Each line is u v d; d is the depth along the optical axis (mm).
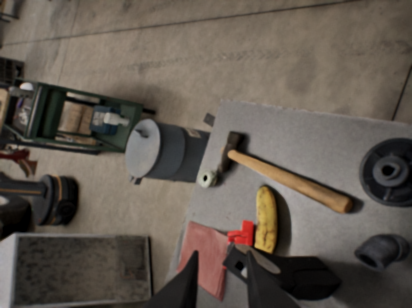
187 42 2992
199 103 2735
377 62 1742
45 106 2706
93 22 4695
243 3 2547
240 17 2546
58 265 2500
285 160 863
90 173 3995
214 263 974
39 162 5419
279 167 873
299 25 2138
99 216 3661
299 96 2052
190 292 245
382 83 1706
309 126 829
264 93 2256
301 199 812
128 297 2656
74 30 5214
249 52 2419
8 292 2324
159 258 2788
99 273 2618
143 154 2152
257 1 2443
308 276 685
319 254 758
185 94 2891
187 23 3039
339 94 1865
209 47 2757
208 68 2723
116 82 3883
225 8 2690
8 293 2321
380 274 662
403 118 1609
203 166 1085
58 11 5986
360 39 1829
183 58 2998
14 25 8554
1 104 3284
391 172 646
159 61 3281
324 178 778
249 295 263
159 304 222
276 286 237
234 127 1013
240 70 2456
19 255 2402
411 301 618
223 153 976
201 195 1070
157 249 2827
